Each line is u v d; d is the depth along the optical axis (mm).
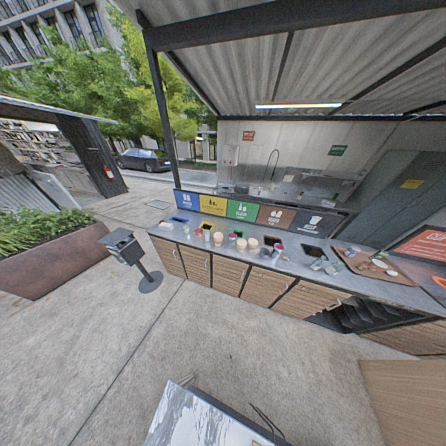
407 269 969
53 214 1516
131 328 1183
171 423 387
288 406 866
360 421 832
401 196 1808
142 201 3787
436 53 829
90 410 813
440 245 928
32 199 2478
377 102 1488
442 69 964
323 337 1205
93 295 1417
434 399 665
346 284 797
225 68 1125
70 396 853
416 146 1781
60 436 737
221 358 1047
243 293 1298
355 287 782
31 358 989
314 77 1191
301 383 956
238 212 1333
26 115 2224
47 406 817
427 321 804
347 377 995
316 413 849
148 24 769
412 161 1565
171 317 1277
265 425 802
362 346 1163
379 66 968
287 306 1162
